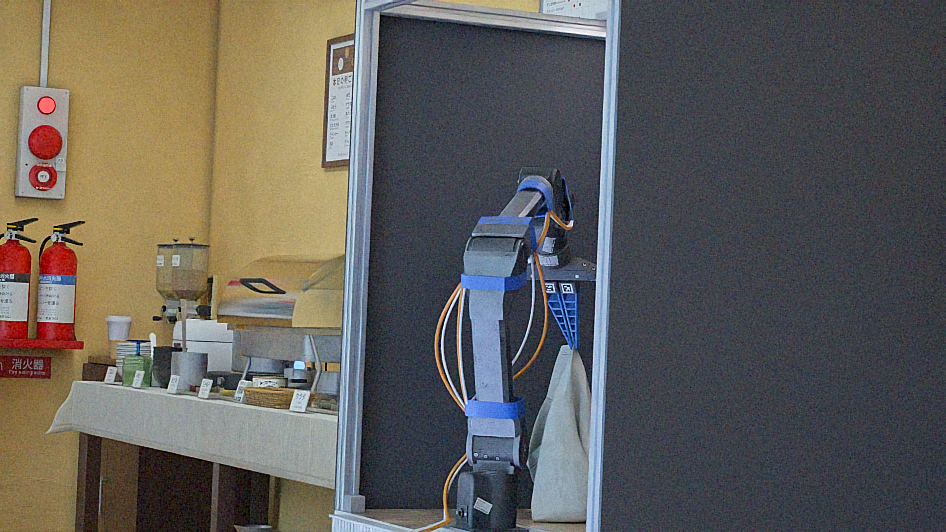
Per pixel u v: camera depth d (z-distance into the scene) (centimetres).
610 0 268.1
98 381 745.0
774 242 276.0
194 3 786.8
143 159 777.3
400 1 330.3
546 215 322.2
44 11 758.8
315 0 707.2
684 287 269.7
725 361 272.5
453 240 351.7
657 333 267.9
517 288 301.4
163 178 780.9
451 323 351.5
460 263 352.3
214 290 755.6
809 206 278.5
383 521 324.7
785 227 276.8
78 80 765.9
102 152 770.1
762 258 275.1
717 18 272.1
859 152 282.2
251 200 751.4
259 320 602.6
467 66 353.0
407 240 347.9
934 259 287.8
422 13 345.9
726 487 272.5
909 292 285.9
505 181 356.1
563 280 337.2
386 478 346.0
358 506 337.2
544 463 339.7
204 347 675.5
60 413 686.6
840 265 280.7
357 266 340.6
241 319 615.5
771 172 275.8
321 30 701.2
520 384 357.3
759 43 275.0
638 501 266.5
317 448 502.3
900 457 285.1
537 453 345.8
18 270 736.0
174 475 706.1
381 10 340.8
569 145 361.7
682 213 269.6
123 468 714.8
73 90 765.0
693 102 270.4
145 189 777.7
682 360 269.5
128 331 758.2
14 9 755.0
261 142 745.4
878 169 283.6
